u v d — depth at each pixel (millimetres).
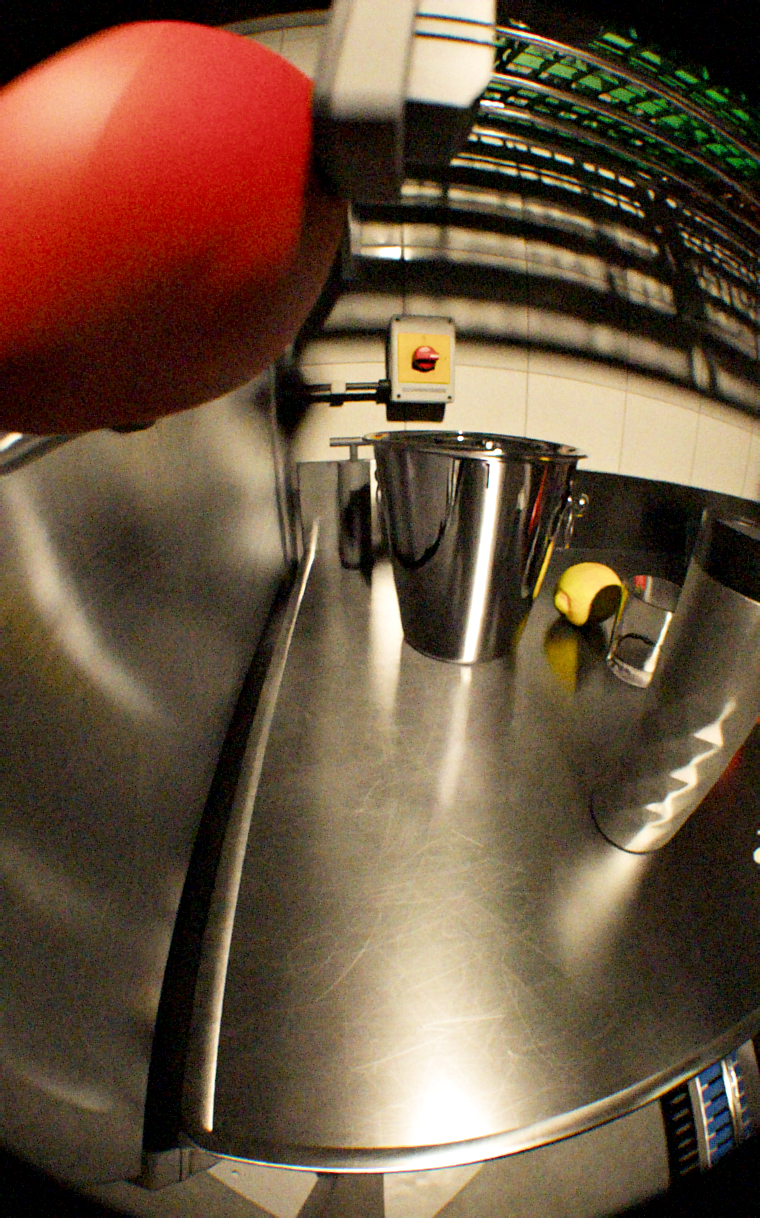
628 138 158
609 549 660
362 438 305
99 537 140
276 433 477
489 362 519
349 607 480
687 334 452
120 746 149
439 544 299
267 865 204
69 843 101
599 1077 74
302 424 565
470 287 455
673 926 137
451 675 362
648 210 324
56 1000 60
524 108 168
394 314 481
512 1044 104
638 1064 72
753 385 477
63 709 114
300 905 182
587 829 211
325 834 225
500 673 362
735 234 261
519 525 277
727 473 587
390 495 312
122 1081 60
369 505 538
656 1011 96
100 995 82
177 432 208
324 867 204
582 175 310
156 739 183
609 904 163
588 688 334
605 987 119
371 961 153
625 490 602
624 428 562
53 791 100
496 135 258
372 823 232
